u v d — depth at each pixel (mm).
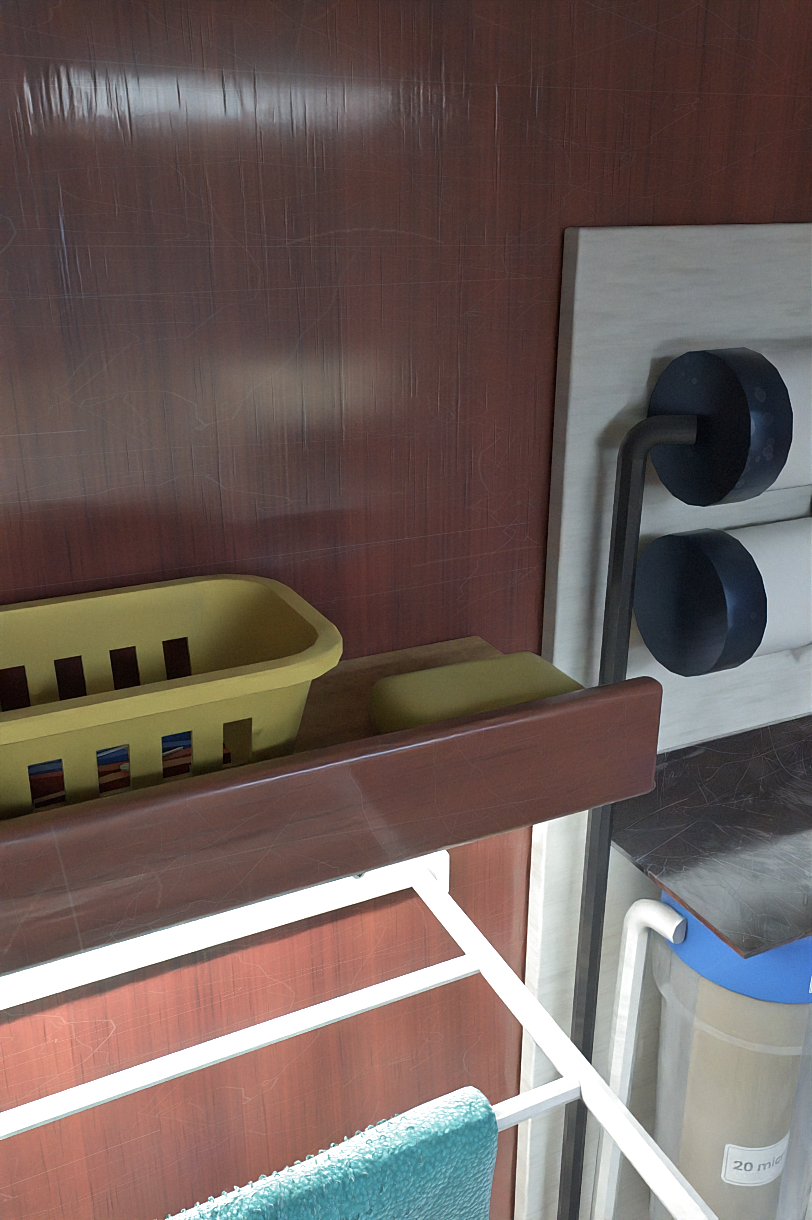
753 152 529
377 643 526
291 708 385
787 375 484
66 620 424
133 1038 540
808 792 661
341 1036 603
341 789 359
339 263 454
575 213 496
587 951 611
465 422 507
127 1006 532
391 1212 379
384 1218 378
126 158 405
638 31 480
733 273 528
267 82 418
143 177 409
